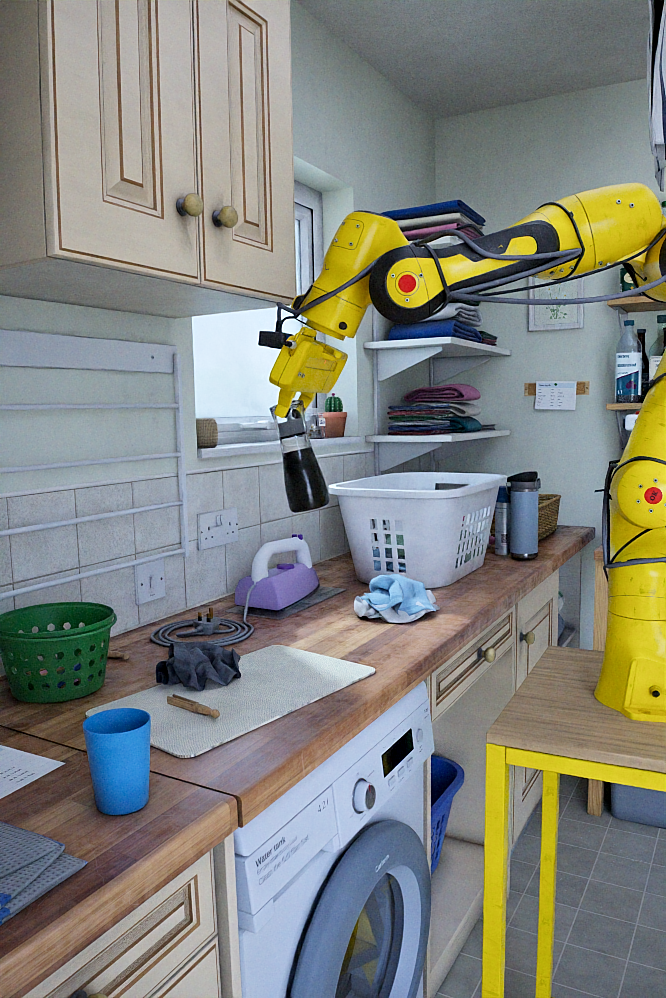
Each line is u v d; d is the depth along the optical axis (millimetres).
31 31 945
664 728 1046
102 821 808
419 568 1842
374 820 1257
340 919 1059
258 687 1197
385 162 2520
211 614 1534
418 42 2252
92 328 1437
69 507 1406
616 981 1714
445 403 2565
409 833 1272
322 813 1068
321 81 2137
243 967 935
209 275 1238
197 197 1149
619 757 972
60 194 965
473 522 1958
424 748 1386
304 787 1035
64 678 1147
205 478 1755
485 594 1788
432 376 2909
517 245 983
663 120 1291
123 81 1051
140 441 1564
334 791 1103
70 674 1150
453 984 1729
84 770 928
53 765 942
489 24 2144
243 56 1293
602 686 1153
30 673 1199
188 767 934
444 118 2863
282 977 1016
